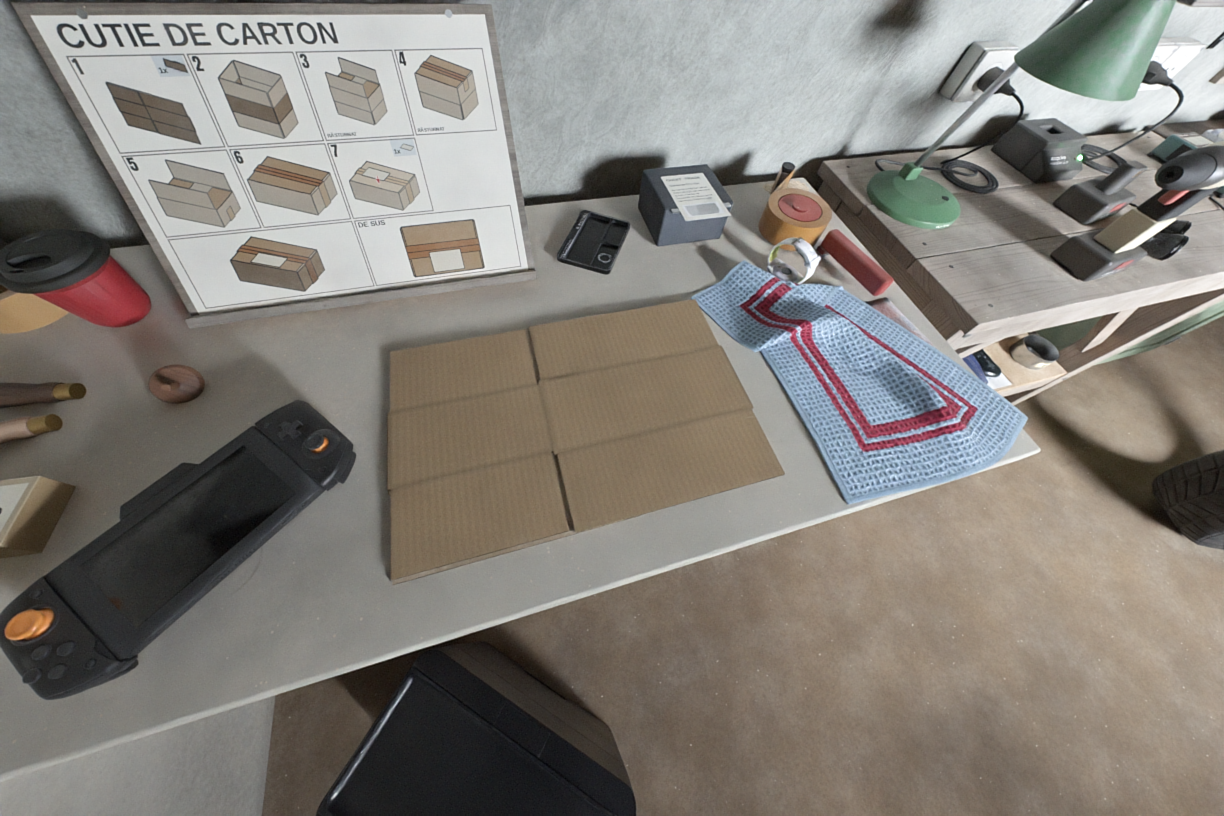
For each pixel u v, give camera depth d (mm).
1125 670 1091
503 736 608
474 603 391
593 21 562
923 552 1216
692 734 949
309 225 512
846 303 647
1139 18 470
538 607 394
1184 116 1091
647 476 464
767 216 695
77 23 394
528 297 605
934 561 1204
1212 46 907
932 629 1107
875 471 495
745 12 604
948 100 837
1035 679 1063
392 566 396
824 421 526
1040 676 1068
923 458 510
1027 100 895
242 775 801
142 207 463
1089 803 940
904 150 917
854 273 659
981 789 938
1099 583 1208
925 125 874
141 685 340
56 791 525
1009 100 881
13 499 376
